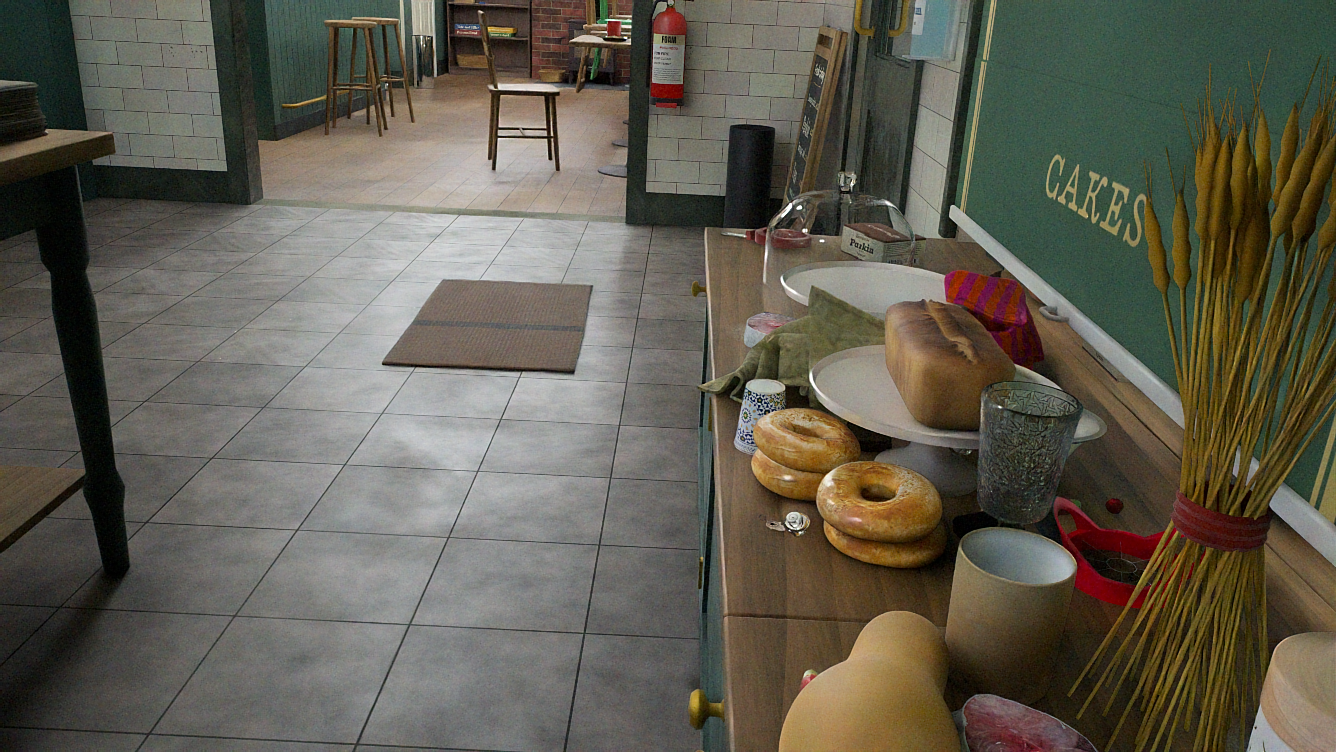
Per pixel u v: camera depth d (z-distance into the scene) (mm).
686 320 3467
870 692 584
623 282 3870
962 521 961
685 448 2509
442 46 11371
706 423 2021
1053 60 1573
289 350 3020
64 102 4524
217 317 3271
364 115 7950
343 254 4061
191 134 4714
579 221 4812
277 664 1662
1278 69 971
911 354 975
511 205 5078
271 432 2485
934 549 898
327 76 6825
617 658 1718
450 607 1834
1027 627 706
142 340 3042
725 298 1665
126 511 2099
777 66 4564
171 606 1798
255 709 1559
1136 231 1254
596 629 1792
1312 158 513
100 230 4239
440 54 11298
